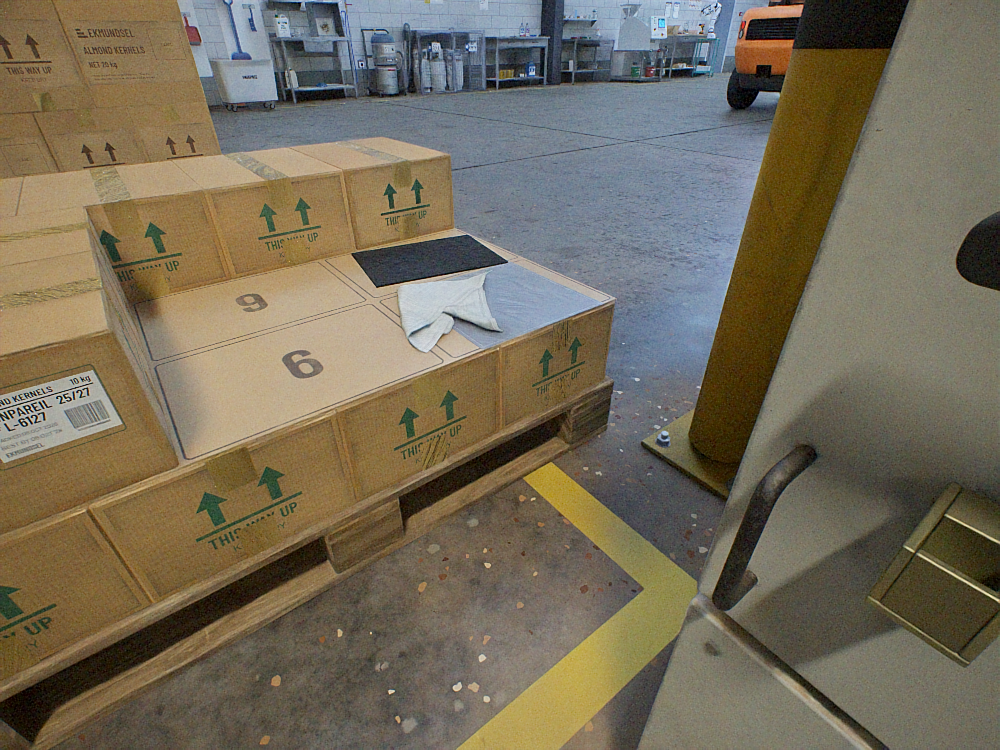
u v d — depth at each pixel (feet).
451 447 2.886
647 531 3.041
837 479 0.773
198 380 2.483
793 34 18.864
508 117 20.533
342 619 2.593
